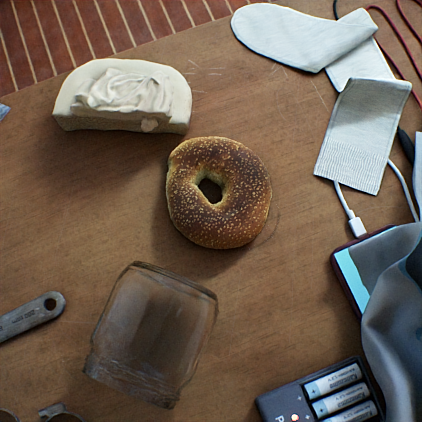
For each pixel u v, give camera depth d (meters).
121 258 0.544
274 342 0.525
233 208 0.524
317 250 0.546
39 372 0.517
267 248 0.546
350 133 0.570
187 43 0.599
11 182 0.562
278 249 0.546
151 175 0.563
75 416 0.508
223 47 0.597
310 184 0.562
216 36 0.601
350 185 0.558
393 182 0.562
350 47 0.583
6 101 0.583
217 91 0.585
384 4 0.613
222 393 0.514
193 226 0.524
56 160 0.567
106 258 0.544
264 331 0.528
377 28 0.588
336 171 0.559
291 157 0.568
